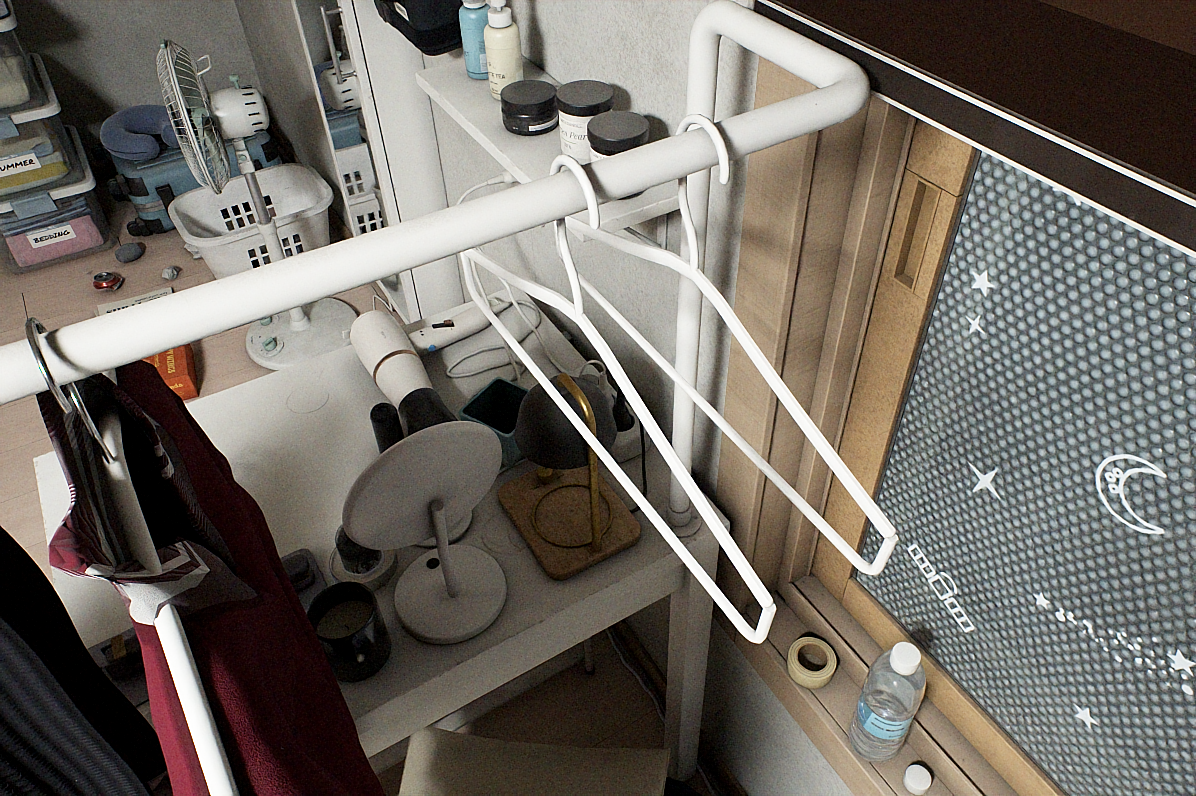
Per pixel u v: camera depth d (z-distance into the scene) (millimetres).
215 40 3256
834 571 1212
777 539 1207
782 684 1227
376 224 1927
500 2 1058
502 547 1123
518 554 1115
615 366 545
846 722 1157
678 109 947
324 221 2731
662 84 957
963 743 1096
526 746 1387
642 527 1140
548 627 1060
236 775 396
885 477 1058
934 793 1090
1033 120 518
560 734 1718
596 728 1724
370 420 1297
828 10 626
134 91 3219
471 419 1162
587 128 917
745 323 960
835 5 618
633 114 934
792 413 554
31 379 396
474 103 1129
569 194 492
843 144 800
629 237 1161
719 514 1152
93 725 526
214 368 2534
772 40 635
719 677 1474
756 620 1270
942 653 1083
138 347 413
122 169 2939
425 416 1234
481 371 1364
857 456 1065
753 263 904
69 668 542
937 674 1091
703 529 1135
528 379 1353
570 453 977
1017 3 501
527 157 1024
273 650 541
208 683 413
